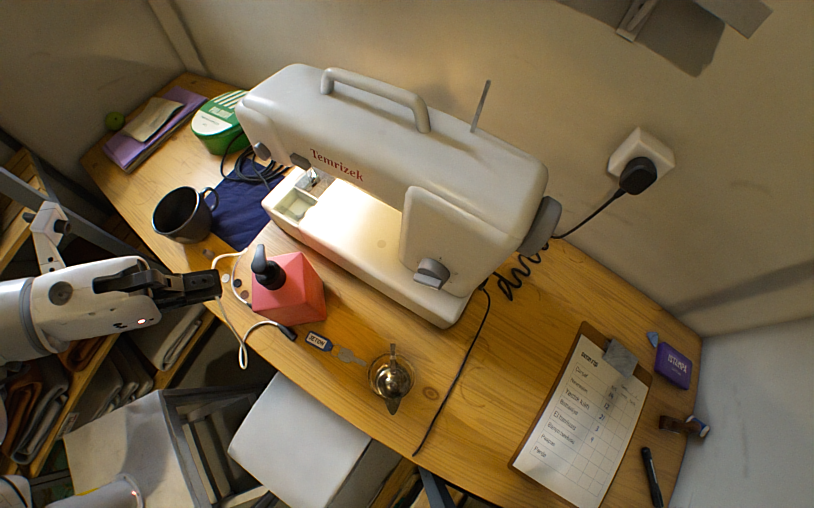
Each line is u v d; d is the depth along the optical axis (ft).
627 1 0.559
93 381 2.183
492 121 1.331
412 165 0.718
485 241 0.729
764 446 0.732
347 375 1.330
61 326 0.440
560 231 1.702
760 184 0.657
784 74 0.377
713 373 1.279
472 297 1.528
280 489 1.732
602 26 0.675
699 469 1.017
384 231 1.343
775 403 0.783
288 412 1.931
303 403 1.966
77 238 2.073
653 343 1.444
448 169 0.709
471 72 1.150
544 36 0.829
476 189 0.690
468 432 1.247
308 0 1.156
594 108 0.952
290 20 1.329
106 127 1.985
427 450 1.206
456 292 1.159
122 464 1.282
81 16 1.185
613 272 1.671
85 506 0.836
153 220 1.314
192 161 1.838
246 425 1.878
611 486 1.120
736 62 0.467
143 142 1.825
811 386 0.629
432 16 0.988
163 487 1.275
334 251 1.308
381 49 1.275
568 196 1.436
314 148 0.833
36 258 1.793
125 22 1.546
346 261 1.323
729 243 0.928
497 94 1.179
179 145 1.912
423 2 0.945
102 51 1.530
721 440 0.989
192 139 1.941
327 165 0.885
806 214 0.561
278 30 1.439
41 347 0.425
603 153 1.092
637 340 1.468
